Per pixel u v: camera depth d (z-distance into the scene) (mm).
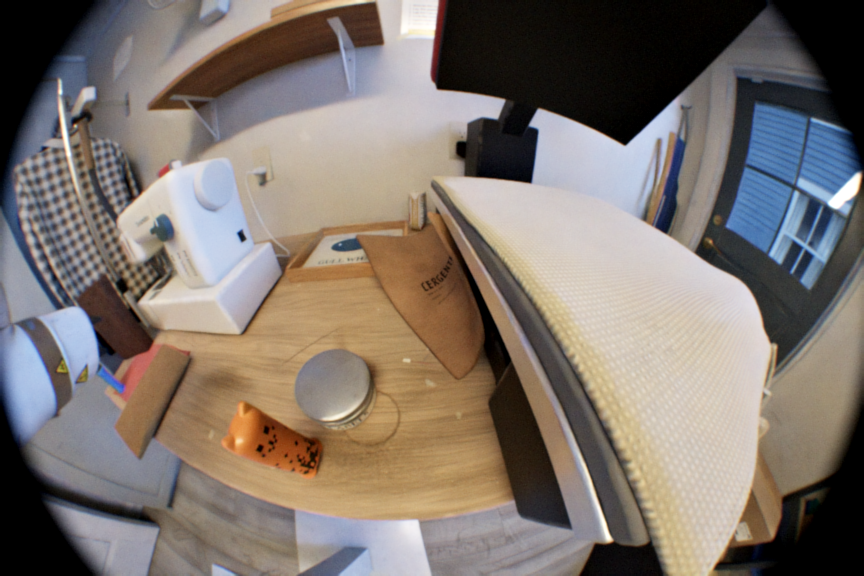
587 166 525
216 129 277
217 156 333
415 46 288
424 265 364
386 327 270
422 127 440
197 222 149
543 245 96
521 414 101
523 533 374
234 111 272
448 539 390
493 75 159
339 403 149
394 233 522
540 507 61
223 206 196
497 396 139
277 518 334
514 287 76
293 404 168
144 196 86
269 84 265
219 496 282
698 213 461
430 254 392
